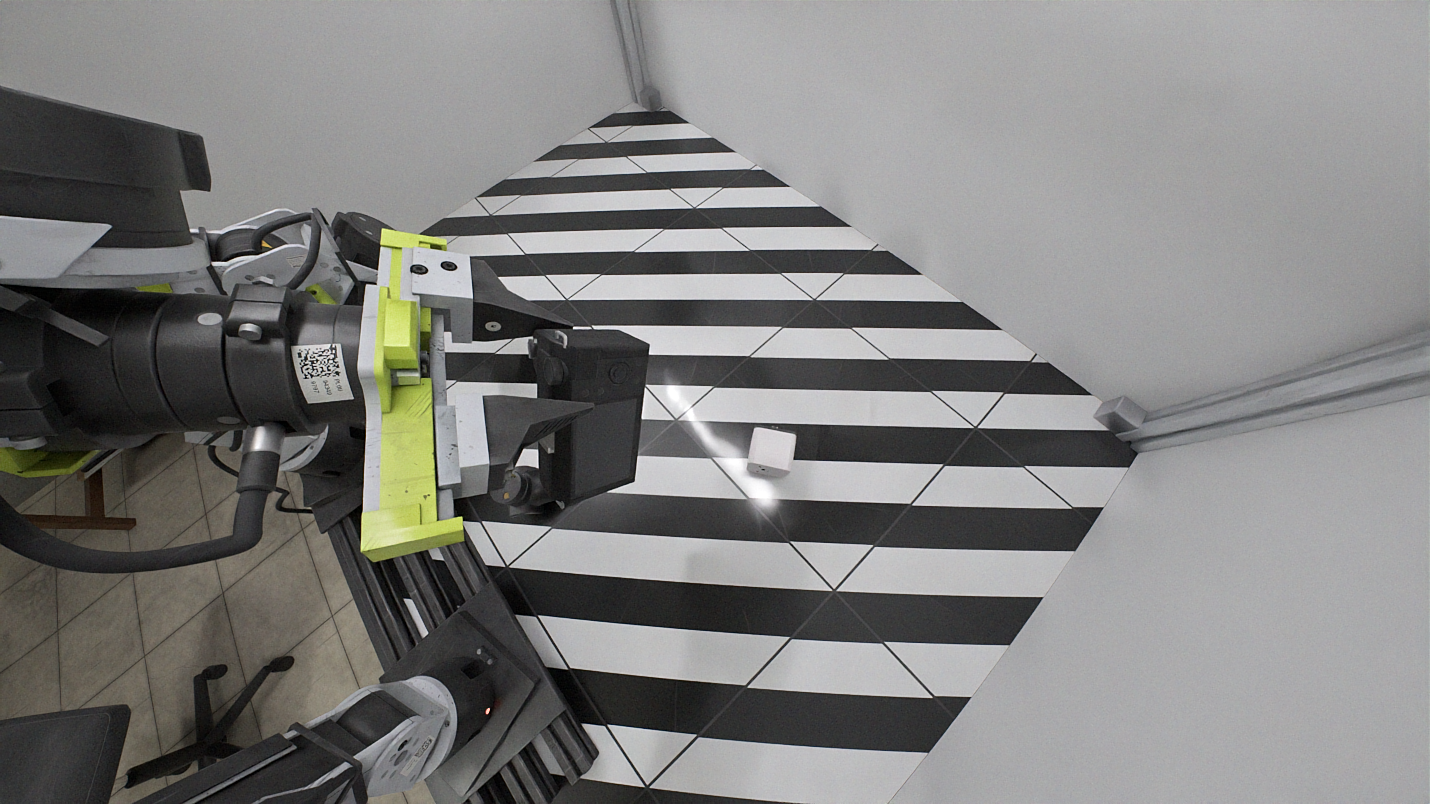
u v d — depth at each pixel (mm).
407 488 133
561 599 459
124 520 1295
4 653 1151
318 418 138
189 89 412
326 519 483
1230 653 234
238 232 289
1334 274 264
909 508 471
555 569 474
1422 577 183
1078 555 426
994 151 411
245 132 473
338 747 237
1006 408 512
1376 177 222
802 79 535
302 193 565
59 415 89
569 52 693
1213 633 253
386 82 545
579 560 476
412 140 622
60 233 79
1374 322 260
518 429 162
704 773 381
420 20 522
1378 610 188
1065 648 346
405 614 455
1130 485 441
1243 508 303
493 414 159
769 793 370
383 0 481
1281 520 269
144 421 106
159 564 98
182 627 1161
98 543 1302
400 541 122
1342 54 205
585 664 430
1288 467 294
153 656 1126
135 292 107
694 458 518
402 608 457
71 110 76
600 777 385
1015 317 529
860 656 413
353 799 236
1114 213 361
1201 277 336
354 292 355
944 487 478
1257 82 239
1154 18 258
